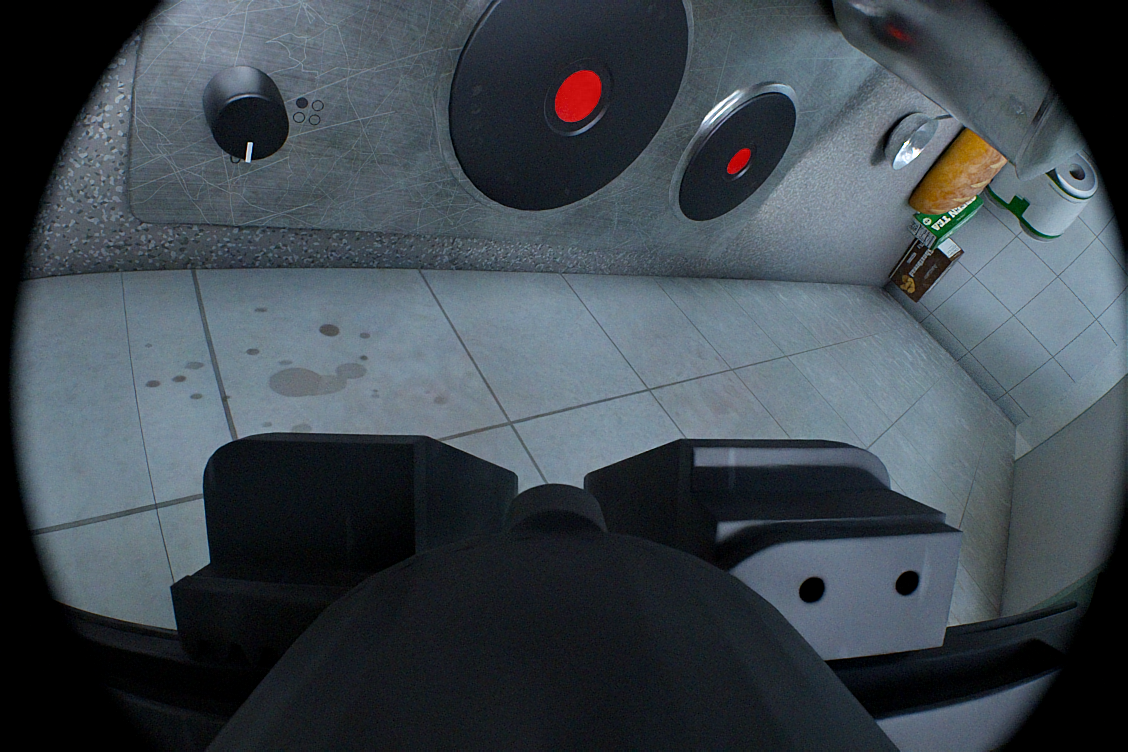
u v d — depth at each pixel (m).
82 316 0.212
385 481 0.061
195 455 0.205
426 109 0.268
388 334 0.312
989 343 1.235
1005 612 0.476
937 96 0.327
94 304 0.220
